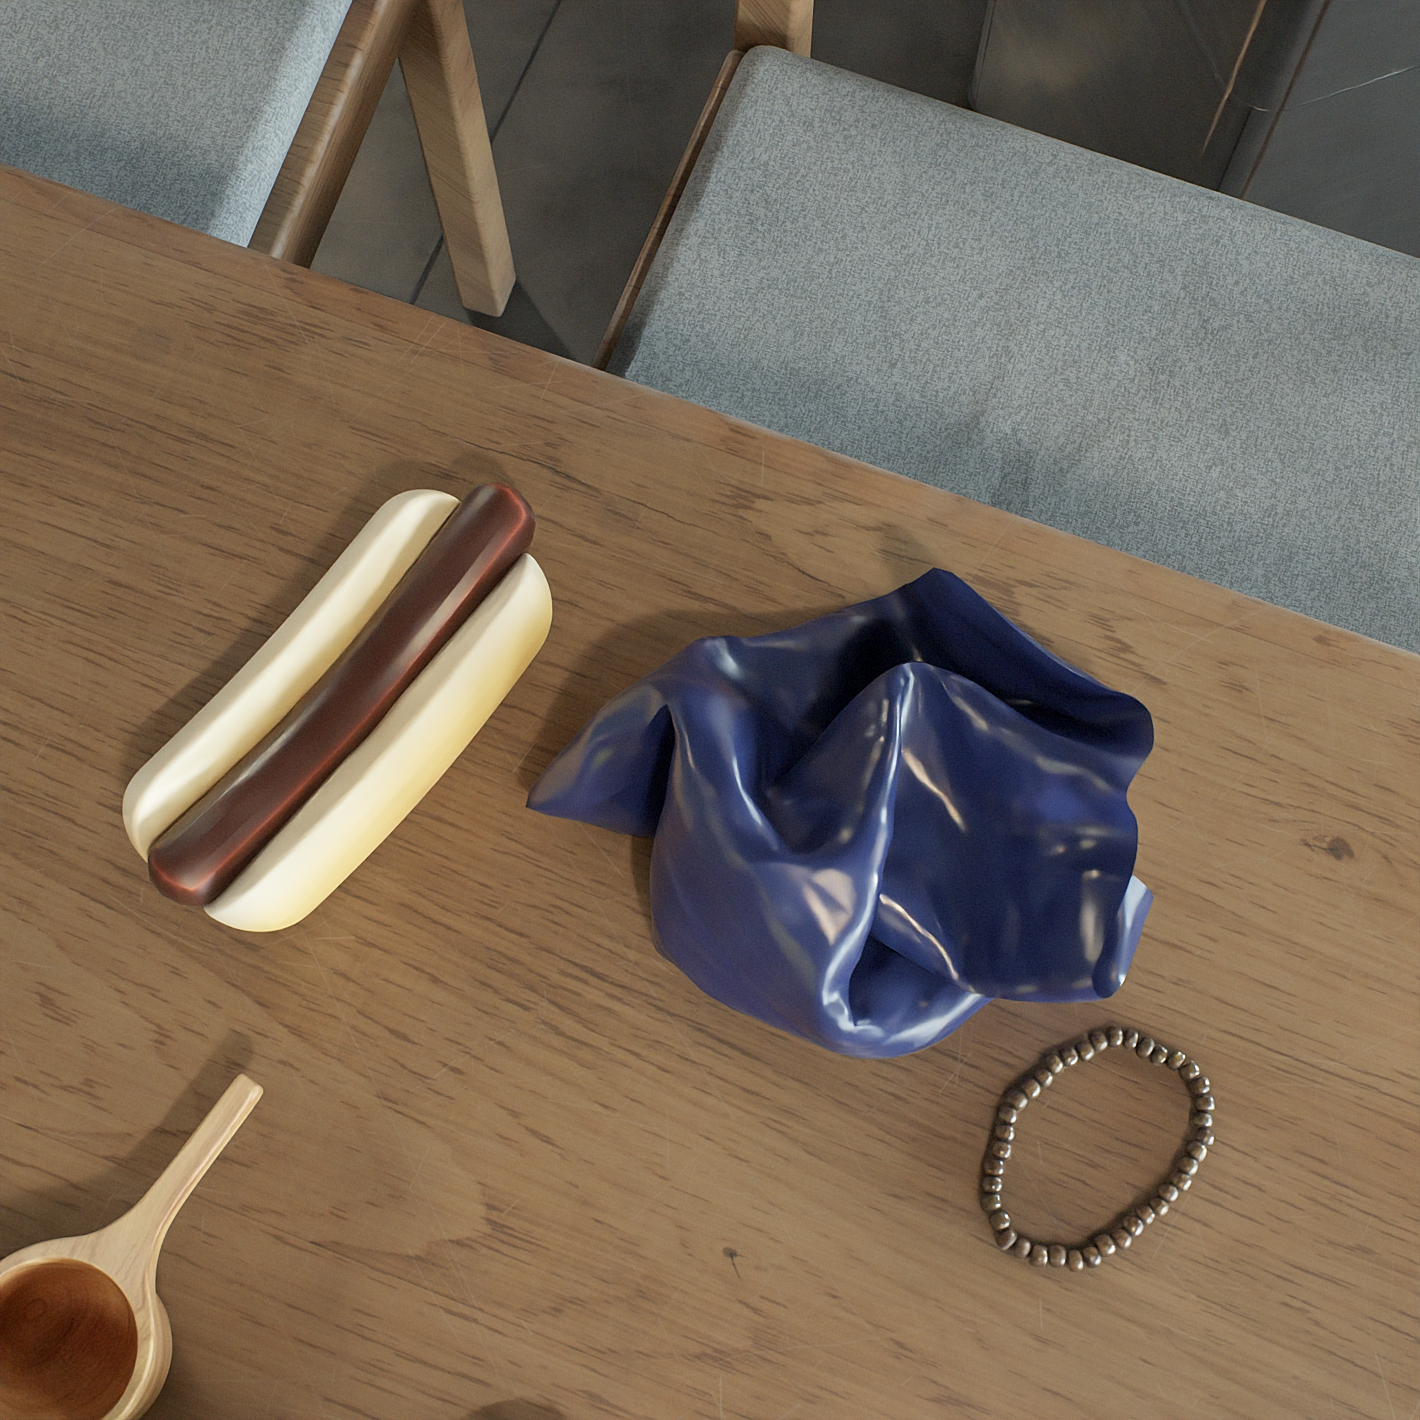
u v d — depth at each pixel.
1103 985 0.570
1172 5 1.157
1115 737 0.591
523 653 0.610
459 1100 0.607
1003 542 0.657
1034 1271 0.592
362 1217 0.597
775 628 0.649
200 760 0.592
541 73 1.569
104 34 1.040
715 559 0.656
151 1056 0.611
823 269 0.999
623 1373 0.584
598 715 0.590
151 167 1.017
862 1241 0.594
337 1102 0.607
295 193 1.047
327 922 0.622
